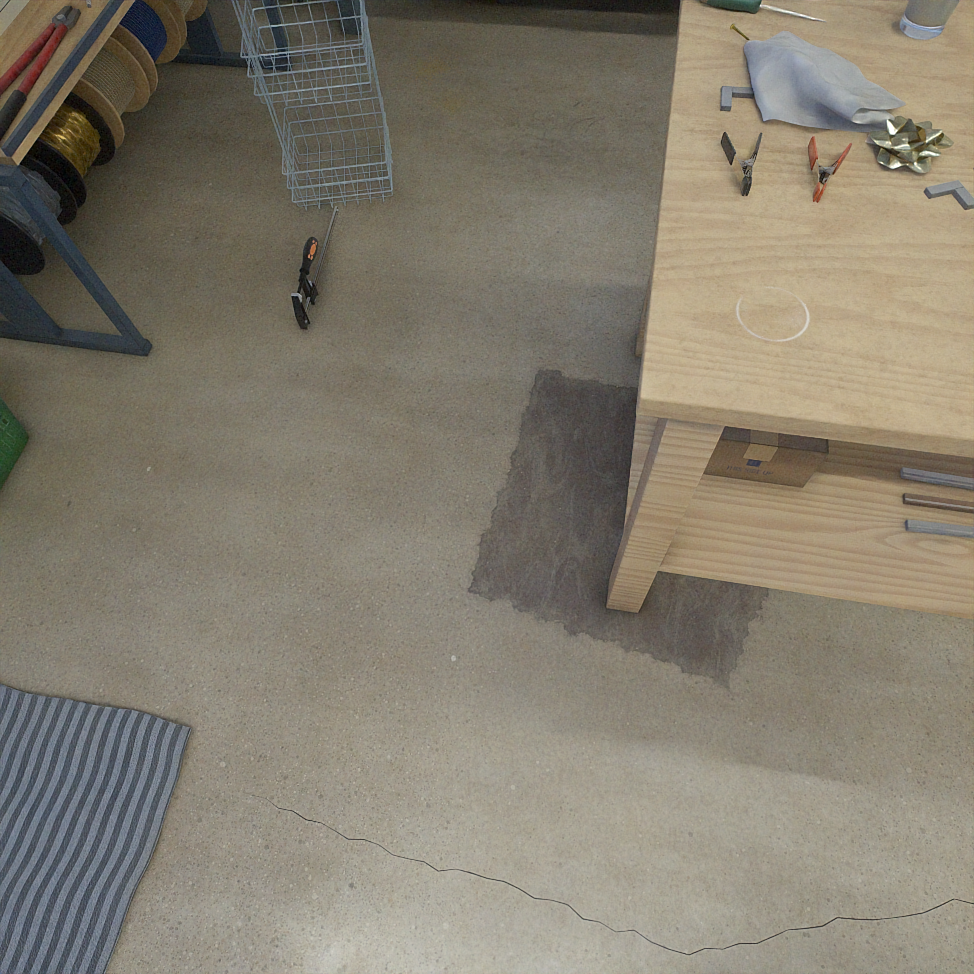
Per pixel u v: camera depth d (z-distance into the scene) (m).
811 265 0.854
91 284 1.689
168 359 1.927
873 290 0.832
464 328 1.932
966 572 1.268
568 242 2.062
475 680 1.494
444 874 1.331
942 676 1.457
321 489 1.721
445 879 1.327
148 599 1.610
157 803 1.400
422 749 1.435
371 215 2.149
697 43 1.065
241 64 2.509
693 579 1.575
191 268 2.080
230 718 1.480
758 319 0.820
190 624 1.578
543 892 1.311
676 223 0.896
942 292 0.827
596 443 1.747
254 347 1.933
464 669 1.506
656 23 2.535
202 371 1.903
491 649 1.523
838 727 1.420
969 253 0.852
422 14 2.624
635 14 2.565
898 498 1.339
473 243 2.077
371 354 1.905
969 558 1.279
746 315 0.823
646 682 1.477
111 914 1.316
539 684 1.485
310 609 1.582
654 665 1.492
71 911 1.325
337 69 2.492
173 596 1.610
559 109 2.339
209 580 1.625
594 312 1.938
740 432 1.271
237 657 1.539
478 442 1.763
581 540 1.630
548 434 1.765
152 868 1.357
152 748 1.452
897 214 0.887
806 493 1.353
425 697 1.482
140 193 2.239
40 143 1.762
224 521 1.693
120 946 1.300
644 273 1.995
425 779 1.409
